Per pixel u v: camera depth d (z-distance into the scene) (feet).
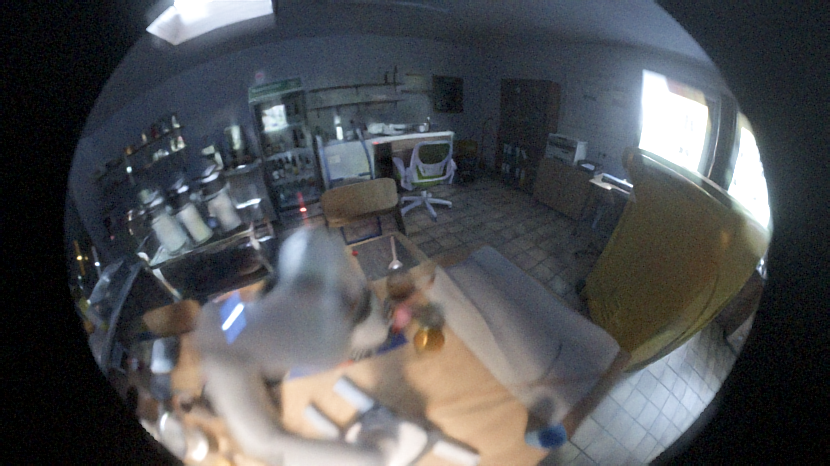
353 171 8.302
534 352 1.550
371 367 1.557
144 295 3.835
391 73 8.201
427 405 1.247
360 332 0.850
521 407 1.126
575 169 6.814
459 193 10.106
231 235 2.800
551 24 3.734
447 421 1.109
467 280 2.402
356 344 0.908
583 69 5.247
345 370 1.514
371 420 0.908
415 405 1.249
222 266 3.519
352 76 7.563
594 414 1.894
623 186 5.119
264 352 0.402
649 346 1.795
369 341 0.942
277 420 0.482
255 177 6.620
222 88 5.013
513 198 9.629
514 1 2.835
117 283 1.146
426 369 1.543
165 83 2.995
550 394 1.144
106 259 2.788
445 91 9.865
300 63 6.135
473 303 2.087
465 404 1.231
